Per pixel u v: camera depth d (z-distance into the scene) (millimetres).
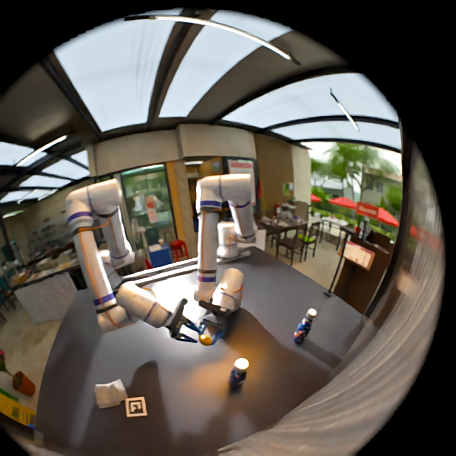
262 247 2300
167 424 306
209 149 2874
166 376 496
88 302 989
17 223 3851
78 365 503
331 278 1985
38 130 761
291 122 1895
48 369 424
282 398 323
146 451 194
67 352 562
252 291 906
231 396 388
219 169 4907
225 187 630
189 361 555
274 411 288
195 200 7426
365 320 398
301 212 4247
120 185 2977
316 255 2778
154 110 1605
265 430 206
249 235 1056
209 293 749
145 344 652
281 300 782
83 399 344
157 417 331
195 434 268
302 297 757
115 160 2621
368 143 944
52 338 1521
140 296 493
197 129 2576
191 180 6895
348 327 454
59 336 660
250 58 420
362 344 202
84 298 1040
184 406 373
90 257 523
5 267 1502
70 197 481
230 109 1802
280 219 2825
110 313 529
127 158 2697
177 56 473
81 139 1863
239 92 1215
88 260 516
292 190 4187
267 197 3973
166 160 3008
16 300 2424
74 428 195
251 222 921
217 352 578
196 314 808
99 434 216
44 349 1292
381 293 323
